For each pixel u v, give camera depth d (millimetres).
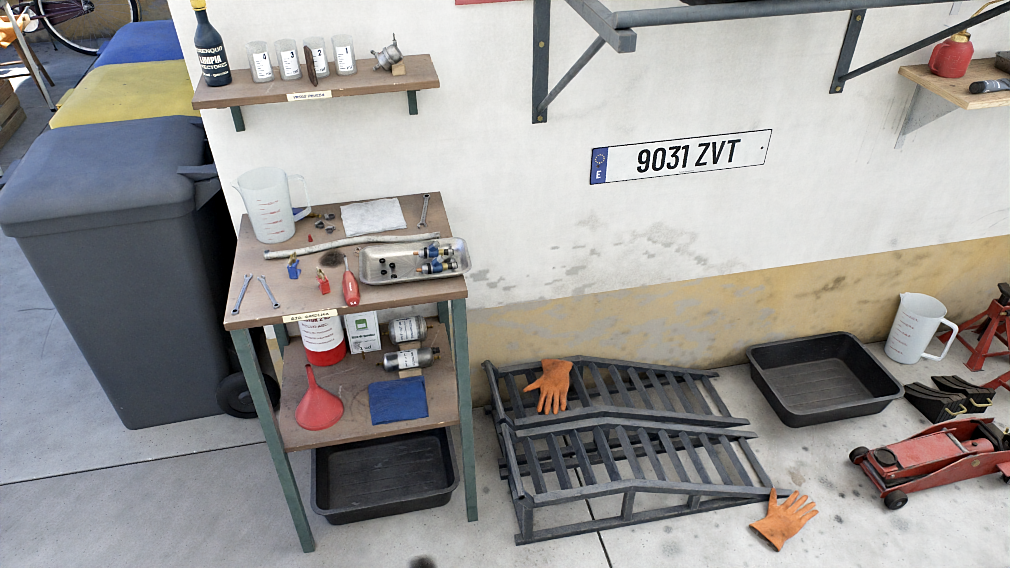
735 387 2391
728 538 1932
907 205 2191
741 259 2183
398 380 1846
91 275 1874
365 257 1546
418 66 1523
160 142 1920
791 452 2166
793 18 1730
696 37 1707
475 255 1963
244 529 1975
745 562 1874
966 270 2433
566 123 1774
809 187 2065
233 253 2556
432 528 1969
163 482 2107
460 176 1802
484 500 2041
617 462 2144
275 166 1682
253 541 1944
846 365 2460
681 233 2069
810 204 2105
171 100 2172
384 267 1529
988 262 2432
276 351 2020
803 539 1926
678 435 2216
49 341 2629
